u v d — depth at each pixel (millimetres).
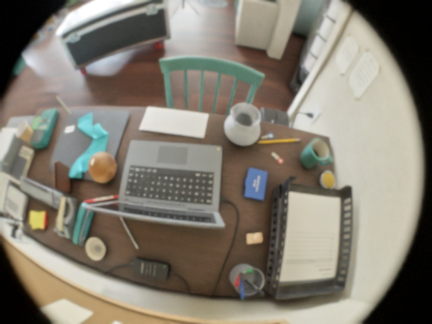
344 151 636
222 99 1673
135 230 585
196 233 590
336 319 274
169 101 867
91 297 301
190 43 1974
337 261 490
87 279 431
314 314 346
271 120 1162
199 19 2222
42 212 569
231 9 2410
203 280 539
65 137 689
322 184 638
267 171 665
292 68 1894
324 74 783
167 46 1951
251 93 758
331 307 367
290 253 503
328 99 765
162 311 369
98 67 1846
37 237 538
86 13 1183
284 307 443
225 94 1695
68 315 182
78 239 521
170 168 646
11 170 637
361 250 434
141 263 522
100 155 557
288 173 665
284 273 482
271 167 671
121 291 437
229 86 1732
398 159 333
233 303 501
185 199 613
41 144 644
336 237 516
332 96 726
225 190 639
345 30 514
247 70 680
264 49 1983
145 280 530
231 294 523
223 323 306
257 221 607
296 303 469
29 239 524
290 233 524
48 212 580
